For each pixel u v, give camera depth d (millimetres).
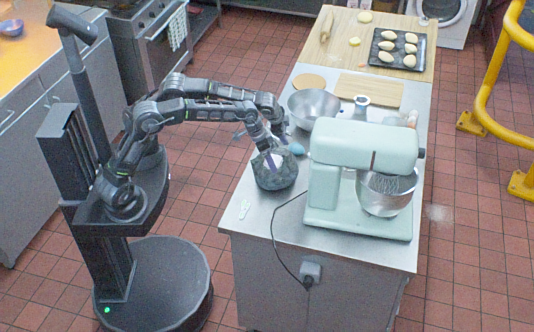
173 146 3591
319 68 2765
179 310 2353
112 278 2263
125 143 1618
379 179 1980
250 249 1991
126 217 1793
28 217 2759
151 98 1866
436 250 2953
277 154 2034
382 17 3233
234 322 2582
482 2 4845
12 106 2478
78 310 2615
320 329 2271
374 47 2939
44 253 2878
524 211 3199
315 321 2235
